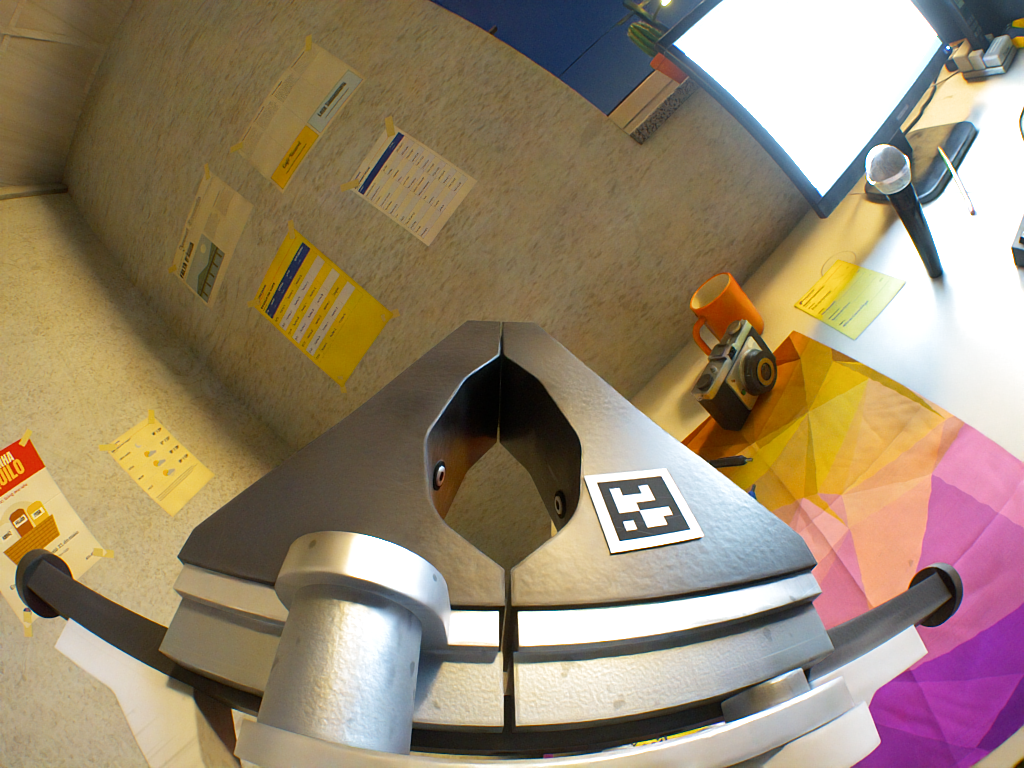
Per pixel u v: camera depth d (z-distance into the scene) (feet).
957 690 0.202
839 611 0.569
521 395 0.271
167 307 2.489
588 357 2.317
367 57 1.703
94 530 1.218
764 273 1.819
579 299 2.190
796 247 1.653
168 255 2.307
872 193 1.162
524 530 2.885
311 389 2.612
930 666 0.289
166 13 1.385
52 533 0.978
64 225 1.928
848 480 0.768
